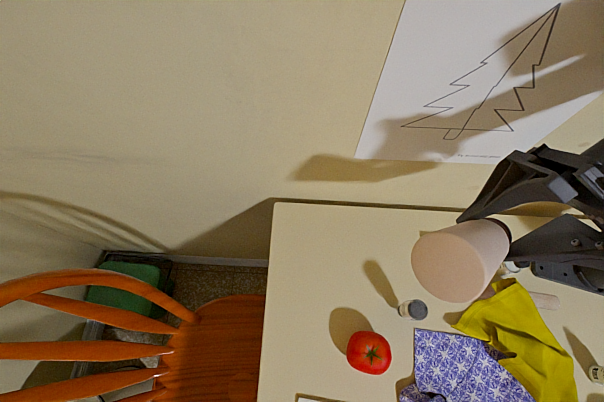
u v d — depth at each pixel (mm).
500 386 452
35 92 329
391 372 459
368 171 465
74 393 454
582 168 206
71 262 968
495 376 459
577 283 513
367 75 286
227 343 740
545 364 443
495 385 454
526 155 257
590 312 506
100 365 1090
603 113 321
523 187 231
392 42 251
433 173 462
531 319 477
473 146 388
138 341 1125
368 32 244
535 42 245
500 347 459
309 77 292
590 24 229
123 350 557
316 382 449
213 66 284
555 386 460
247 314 763
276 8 229
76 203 658
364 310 491
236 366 723
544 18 226
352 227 543
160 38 258
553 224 289
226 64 281
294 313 484
